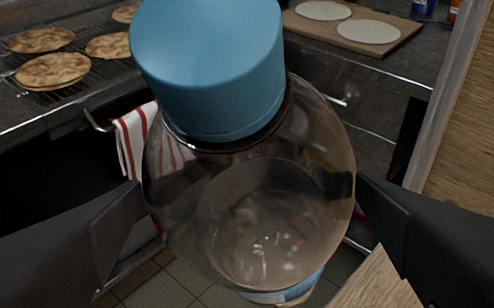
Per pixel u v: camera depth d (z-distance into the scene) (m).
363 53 1.114
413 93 1.010
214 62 0.081
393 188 0.121
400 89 1.029
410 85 1.005
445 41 1.192
